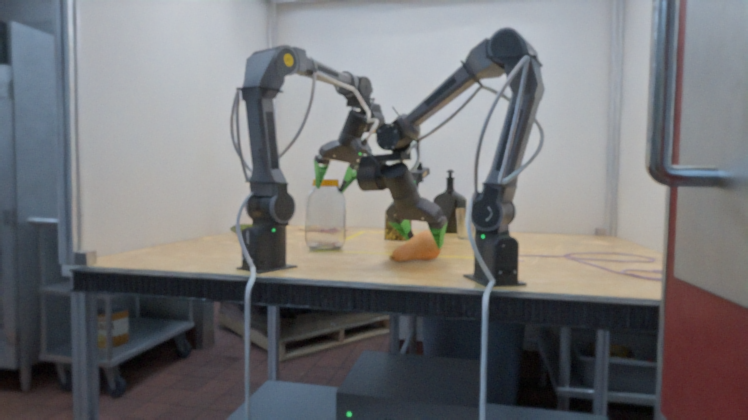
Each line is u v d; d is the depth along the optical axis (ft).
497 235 2.660
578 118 5.470
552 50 5.492
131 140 3.742
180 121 4.358
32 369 8.413
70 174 3.079
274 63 2.878
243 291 2.752
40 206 7.522
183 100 4.395
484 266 2.517
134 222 3.798
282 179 2.986
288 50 2.959
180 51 4.333
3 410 6.908
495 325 6.355
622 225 5.117
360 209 6.074
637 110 4.733
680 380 1.503
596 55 5.396
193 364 8.742
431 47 5.781
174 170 4.289
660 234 4.075
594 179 5.467
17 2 10.041
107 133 3.496
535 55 2.512
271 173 2.942
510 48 2.550
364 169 3.163
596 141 5.442
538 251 4.042
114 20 3.537
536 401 7.425
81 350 3.171
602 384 5.449
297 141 6.207
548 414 5.456
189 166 4.513
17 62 7.090
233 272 2.920
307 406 5.573
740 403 1.187
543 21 5.497
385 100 5.934
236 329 10.384
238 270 2.989
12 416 6.737
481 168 5.729
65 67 3.046
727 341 1.250
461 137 5.760
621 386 5.880
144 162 3.896
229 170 5.252
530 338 7.972
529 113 2.579
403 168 3.052
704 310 1.368
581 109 5.459
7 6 10.103
